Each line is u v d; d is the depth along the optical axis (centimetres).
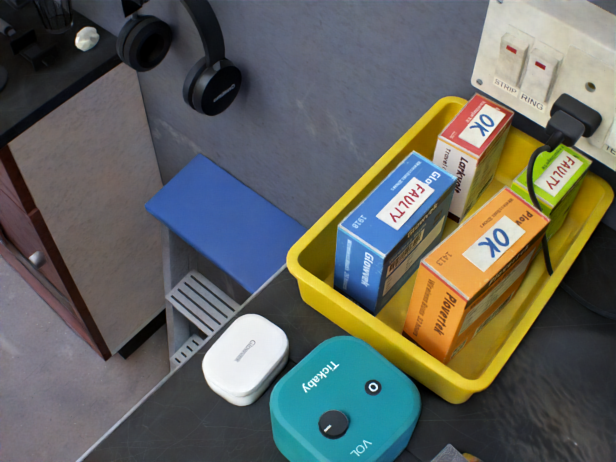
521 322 48.2
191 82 79.2
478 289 43.3
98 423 146.0
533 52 47.3
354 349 45.9
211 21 74.2
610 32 45.3
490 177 60.2
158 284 145.9
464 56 59.5
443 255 44.7
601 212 53.7
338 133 80.0
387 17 62.6
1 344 155.7
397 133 72.8
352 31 67.0
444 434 49.2
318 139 83.6
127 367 153.6
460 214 58.0
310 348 52.9
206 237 100.1
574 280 56.6
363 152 79.1
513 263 46.0
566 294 55.8
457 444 48.8
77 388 150.4
